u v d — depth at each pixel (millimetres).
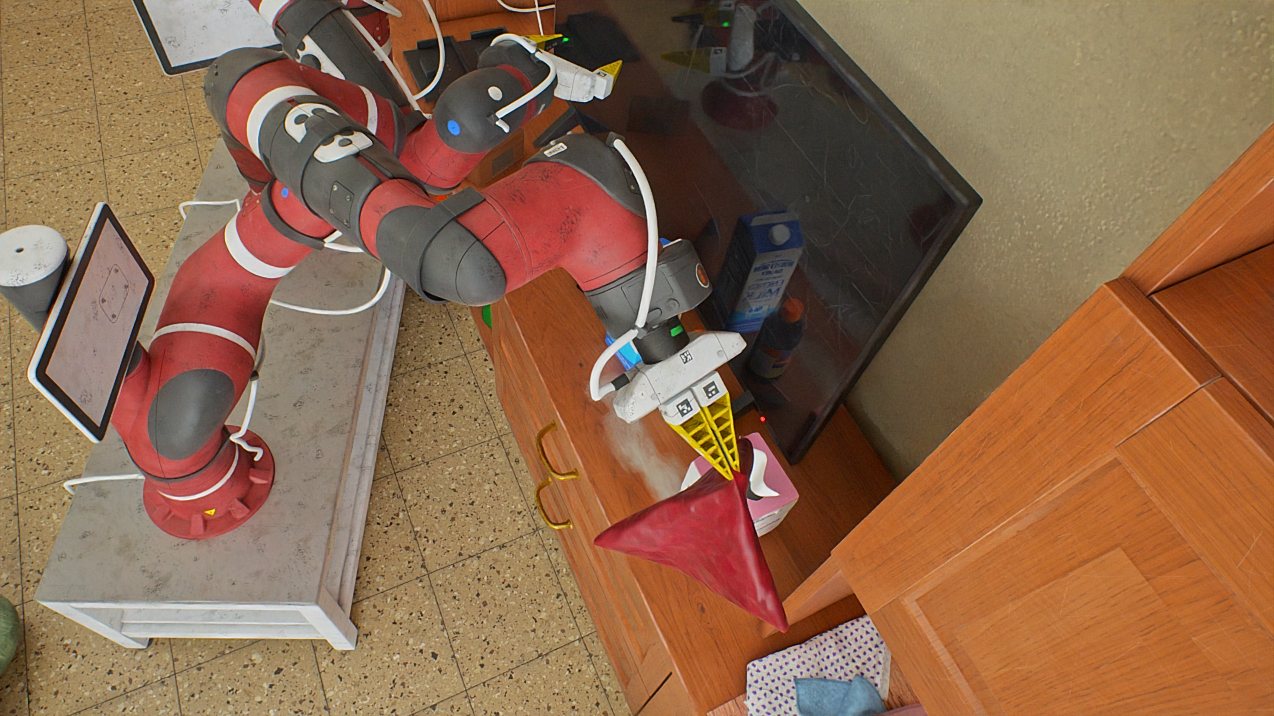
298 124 685
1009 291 955
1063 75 803
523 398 1472
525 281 623
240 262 1057
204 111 2303
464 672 1503
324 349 1469
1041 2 800
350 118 713
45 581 1176
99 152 2164
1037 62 826
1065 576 491
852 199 832
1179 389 382
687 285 645
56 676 1415
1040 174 864
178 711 1407
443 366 1893
